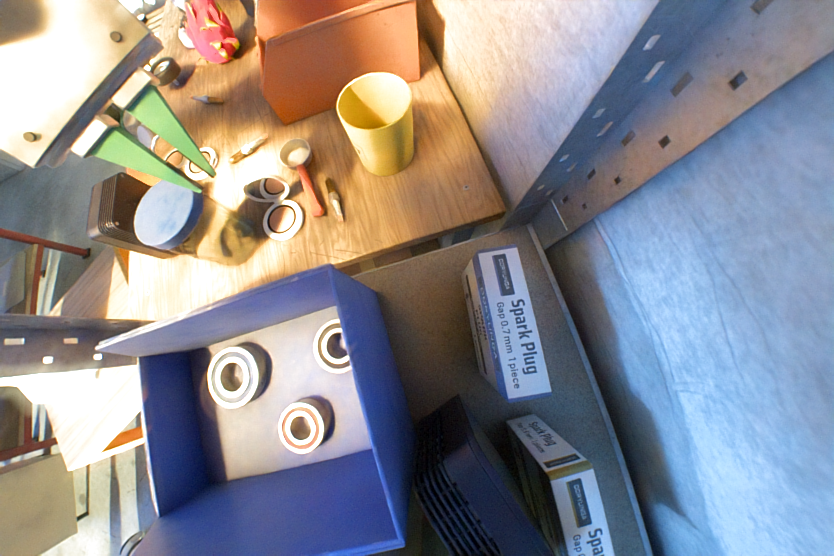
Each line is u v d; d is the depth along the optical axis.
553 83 0.185
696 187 0.111
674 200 0.124
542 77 0.194
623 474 0.204
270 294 0.156
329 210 0.347
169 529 0.157
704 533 0.141
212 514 0.170
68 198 1.599
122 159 0.161
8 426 0.908
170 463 0.205
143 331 0.150
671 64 0.093
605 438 0.213
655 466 0.184
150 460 0.188
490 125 0.315
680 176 0.117
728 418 0.118
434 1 0.343
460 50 0.322
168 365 0.239
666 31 0.076
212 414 0.250
